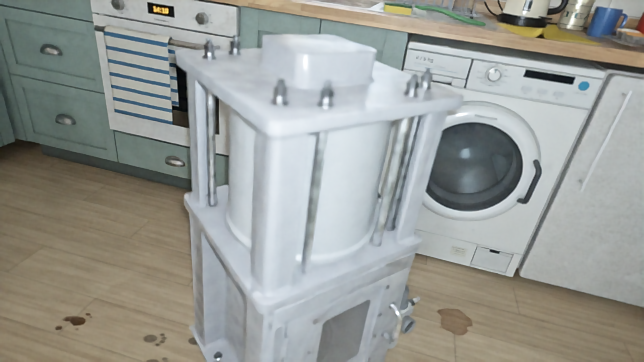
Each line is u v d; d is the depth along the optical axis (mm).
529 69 1273
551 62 1270
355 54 760
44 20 1661
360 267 863
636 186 1339
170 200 1858
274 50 764
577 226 1449
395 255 926
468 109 1341
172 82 1580
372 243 935
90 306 1293
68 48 1701
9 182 1839
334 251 855
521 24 1509
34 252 1474
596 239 1453
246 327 862
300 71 717
